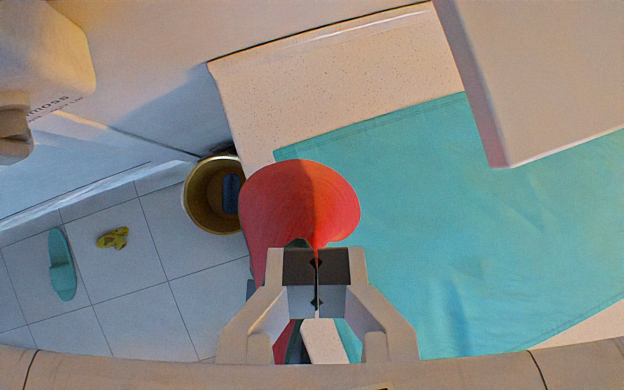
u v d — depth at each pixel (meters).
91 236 1.417
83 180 1.226
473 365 0.099
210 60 0.519
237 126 0.565
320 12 0.476
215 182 1.446
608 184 0.614
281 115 0.570
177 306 1.451
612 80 0.154
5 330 1.394
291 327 0.157
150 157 1.189
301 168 0.302
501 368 0.098
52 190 1.180
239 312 0.120
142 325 1.442
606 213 0.616
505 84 0.150
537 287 0.608
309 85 0.571
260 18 0.438
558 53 0.152
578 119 0.153
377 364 0.101
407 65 0.582
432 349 0.597
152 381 0.095
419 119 0.585
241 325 0.117
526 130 0.151
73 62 0.265
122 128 0.690
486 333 0.603
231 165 1.383
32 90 0.244
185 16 0.369
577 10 0.152
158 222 1.437
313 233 0.168
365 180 0.581
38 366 0.095
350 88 0.576
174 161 1.433
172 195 1.438
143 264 1.437
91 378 0.094
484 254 0.599
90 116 0.554
